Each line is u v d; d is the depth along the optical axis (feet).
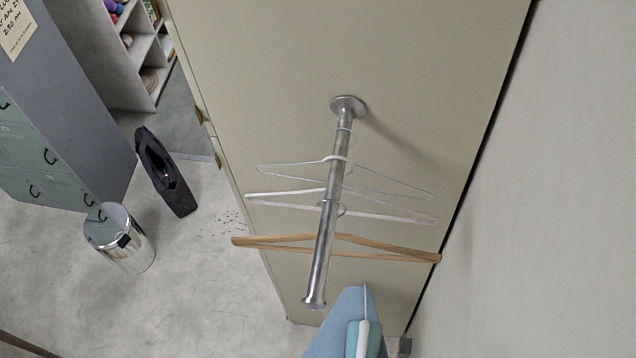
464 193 3.730
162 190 8.257
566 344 1.374
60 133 7.151
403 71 2.594
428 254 3.025
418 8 2.211
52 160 7.396
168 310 8.199
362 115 2.956
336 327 5.132
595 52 1.398
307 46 2.557
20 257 8.845
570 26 1.640
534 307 1.735
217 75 2.882
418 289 5.529
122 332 8.032
